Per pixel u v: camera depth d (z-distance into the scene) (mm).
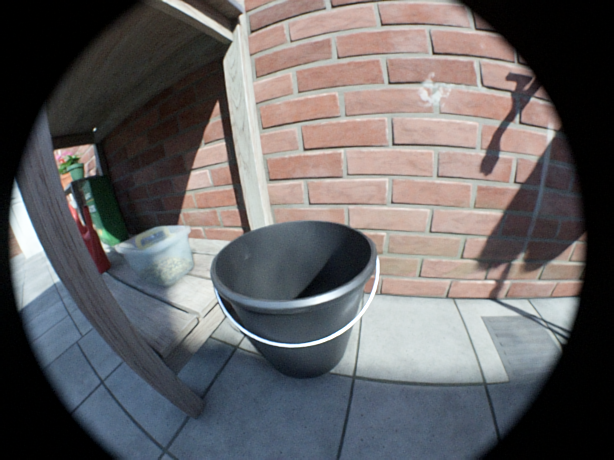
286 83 403
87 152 860
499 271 406
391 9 242
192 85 473
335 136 428
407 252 494
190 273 454
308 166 483
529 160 271
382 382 326
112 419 227
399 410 262
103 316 160
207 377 367
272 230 465
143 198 790
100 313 157
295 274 513
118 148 717
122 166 755
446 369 308
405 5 226
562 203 259
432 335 399
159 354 241
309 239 477
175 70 419
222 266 341
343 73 355
